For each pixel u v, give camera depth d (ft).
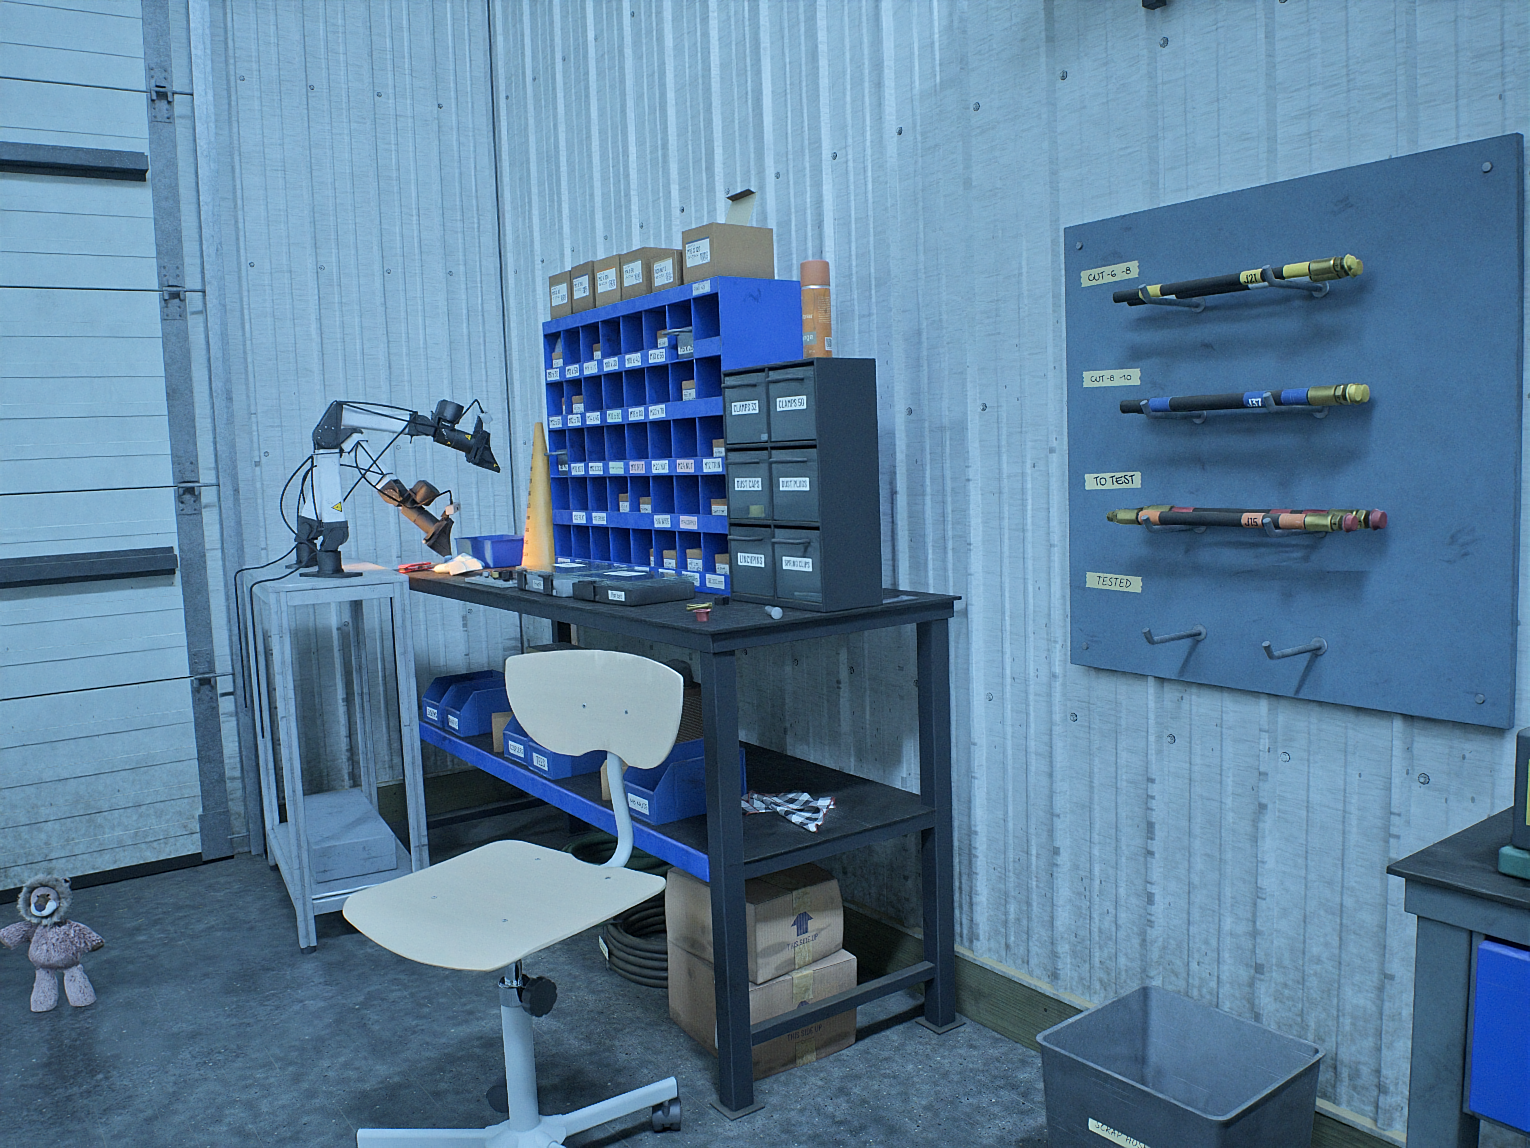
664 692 6.765
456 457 14.269
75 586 11.806
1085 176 7.218
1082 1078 6.114
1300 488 6.141
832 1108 7.538
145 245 11.970
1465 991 3.483
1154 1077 6.893
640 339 9.836
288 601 9.968
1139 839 7.358
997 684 8.241
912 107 8.382
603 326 10.038
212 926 10.927
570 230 12.792
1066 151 7.333
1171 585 6.848
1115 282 6.970
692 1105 7.635
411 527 14.038
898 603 7.990
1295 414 6.125
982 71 7.828
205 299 12.333
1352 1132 6.246
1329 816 6.306
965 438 8.192
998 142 7.773
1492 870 3.500
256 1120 7.566
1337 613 6.035
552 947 10.254
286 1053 8.463
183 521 12.347
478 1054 8.394
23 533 11.497
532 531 11.436
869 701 9.391
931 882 8.440
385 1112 7.643
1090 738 7.594
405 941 6.140
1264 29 6.123
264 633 13.142
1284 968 6.599
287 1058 8.389
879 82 8.647
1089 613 7.358
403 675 10.462
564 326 10.539
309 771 13.520
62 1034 8.796
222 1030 8.837
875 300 8.907
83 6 11.471
